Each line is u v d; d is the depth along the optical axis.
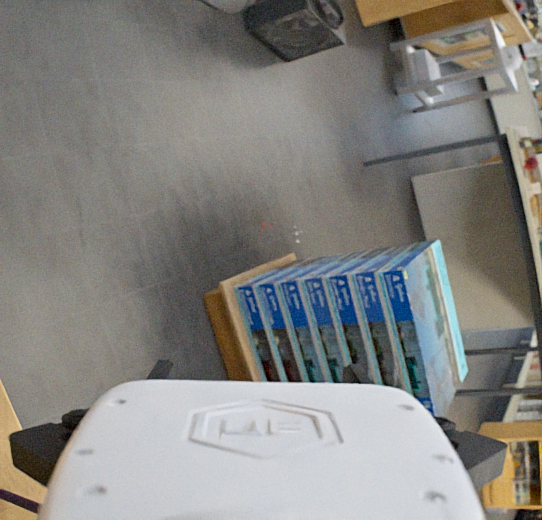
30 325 1.186
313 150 2.421
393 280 1.349
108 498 0.096
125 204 1.480
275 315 1.568
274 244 2.057
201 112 1.807
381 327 1.405
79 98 1.381
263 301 1.575
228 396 0.158
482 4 3.353
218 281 1.763
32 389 1.160
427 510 0.095
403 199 3.284
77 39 1.388
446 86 4.829
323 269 1.569
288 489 0.101
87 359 1.303
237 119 1.974
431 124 4.117
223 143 1.885
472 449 0.165
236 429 0.132
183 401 0.152
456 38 3.889
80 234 1.341
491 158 5.962
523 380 5.011
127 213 1.482
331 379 1.534
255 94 2.098
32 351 1.179
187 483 0.102
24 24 1.240
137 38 1.588
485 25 3.172
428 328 1.435
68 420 0.176
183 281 1.630
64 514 0.090
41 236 1.244
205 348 1.666
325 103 2.601
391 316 1.383
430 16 3.569
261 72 2.159
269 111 2.165
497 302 3.399
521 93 6.265
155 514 0.091
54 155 1.299
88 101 1.407
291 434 0.132
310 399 0.157
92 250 1.367
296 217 2.215
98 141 1.424
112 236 1.428
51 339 1.227
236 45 2.037
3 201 1.166
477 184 3.253
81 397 1.268
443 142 4.321
